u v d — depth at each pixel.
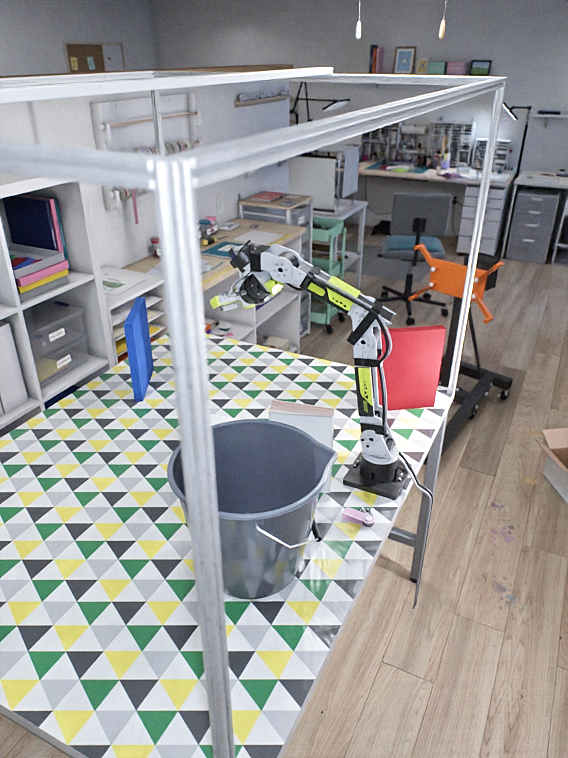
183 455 0.499
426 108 0.876
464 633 2.128
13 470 1.556
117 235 2.829
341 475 1.538
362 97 6.401
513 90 5.743
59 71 6.046
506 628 2.146
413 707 1.889
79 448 1.641
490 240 5.784
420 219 4.117
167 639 1.111
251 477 1.317
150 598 1.194
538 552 2.470
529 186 6.051
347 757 1.755
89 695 1.015
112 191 2.660
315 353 4.078
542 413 3.410
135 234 2.943
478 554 2.460
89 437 1.688
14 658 1.077
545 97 5.650
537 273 5.531
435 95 0.909
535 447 3.119
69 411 1.808
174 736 0.955
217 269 2.879
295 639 1.112
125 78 1.785
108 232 2.770
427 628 2.146
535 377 3.783
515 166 6.028
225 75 1.205
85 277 2.167
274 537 1.032
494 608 2.223
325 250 5.061
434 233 4.179
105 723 0.973
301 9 6.286
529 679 1.973
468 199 5.708
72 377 2.242
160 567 1.266
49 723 0.973
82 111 2.475
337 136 0.600
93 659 1.075
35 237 2.163
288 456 1.269
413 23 5.874
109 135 2.528
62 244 2.175
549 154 5.845
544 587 2.309
